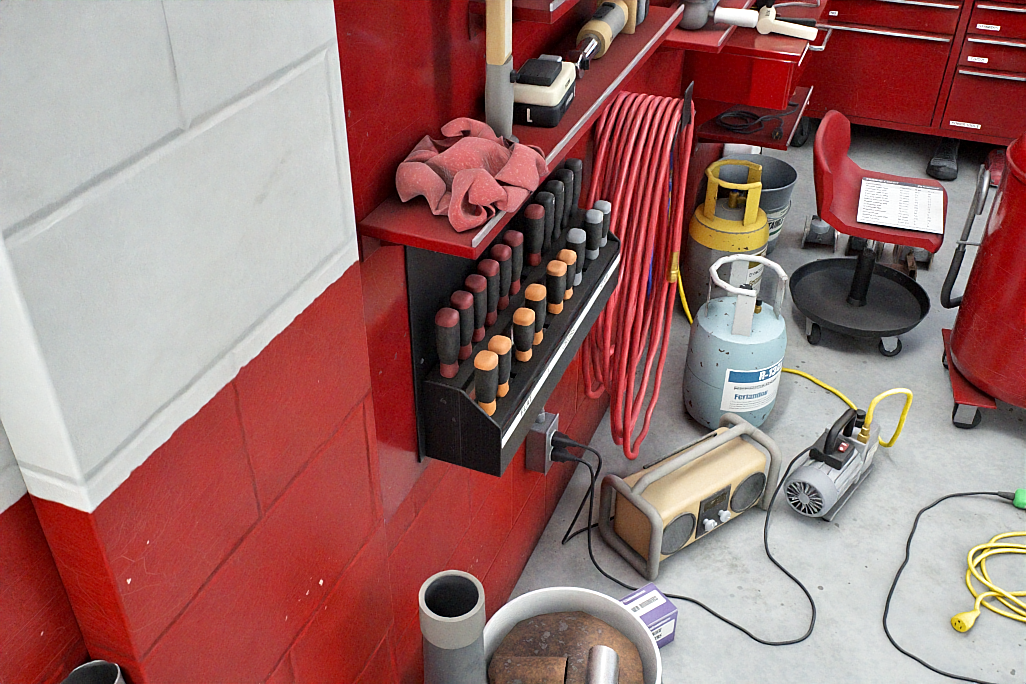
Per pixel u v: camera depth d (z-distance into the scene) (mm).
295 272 920
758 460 2268
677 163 2107
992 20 3474
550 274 1538
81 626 834
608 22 1529
